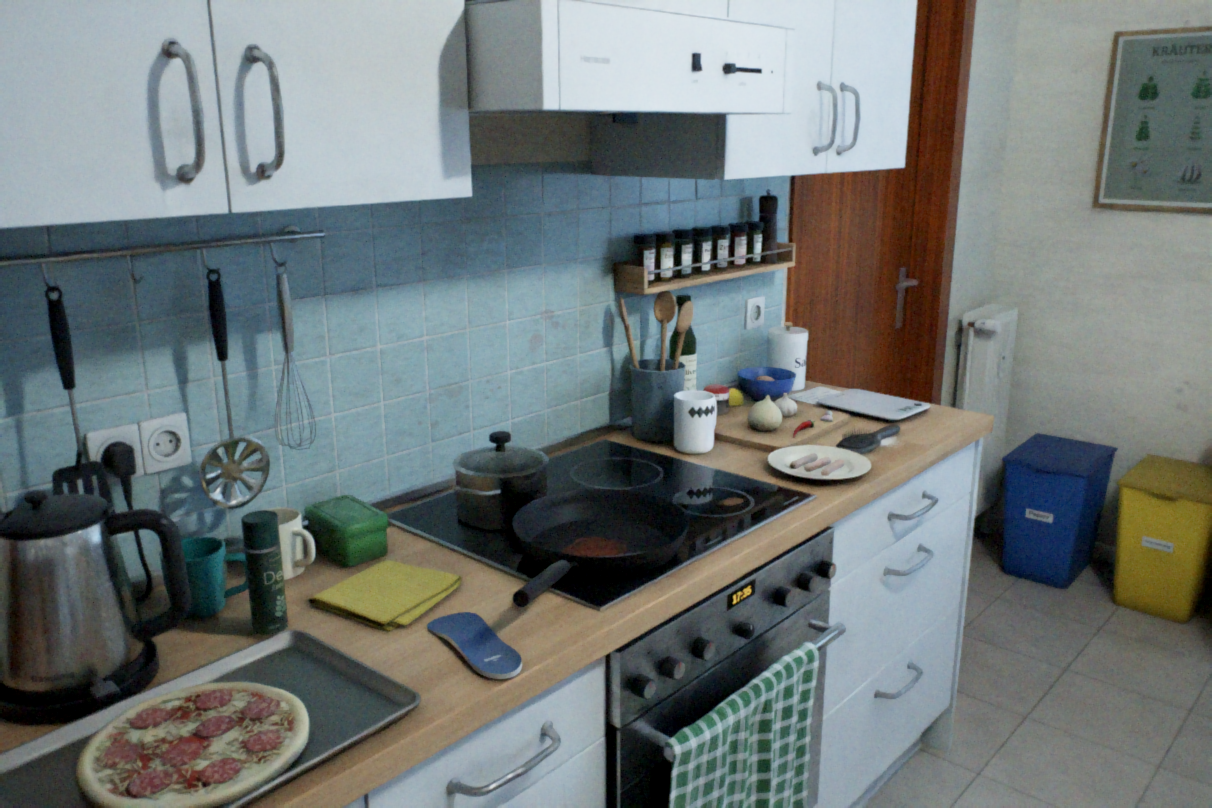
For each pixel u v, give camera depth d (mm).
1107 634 3166
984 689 2858
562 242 2001
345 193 1228
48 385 1320
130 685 1174
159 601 1421
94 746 1062
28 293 1283
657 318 2183
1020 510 3490
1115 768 2506
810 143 2017
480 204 1823
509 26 1273
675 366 2100
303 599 1426
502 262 1889
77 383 1347
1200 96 3213
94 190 1010
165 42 1034
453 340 1831
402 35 1251
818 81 1996
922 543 2189
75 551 1124
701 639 1509
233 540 1564
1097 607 3344
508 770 1272
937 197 3355
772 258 2473
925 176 3364
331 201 1216
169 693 1159
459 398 1867
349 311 1652
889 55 2200
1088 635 3160
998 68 3480
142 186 1044
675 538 1587
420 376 1788
